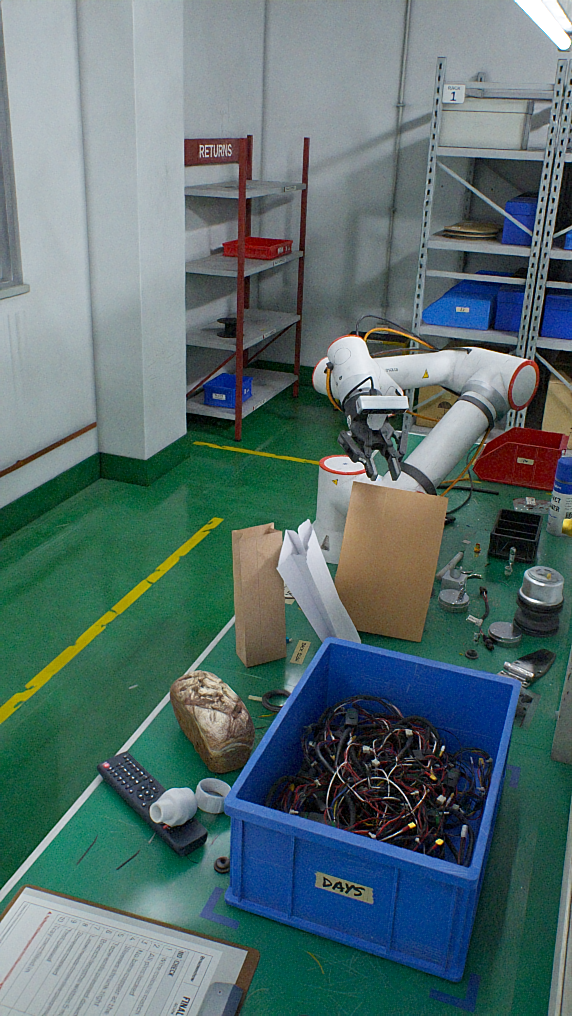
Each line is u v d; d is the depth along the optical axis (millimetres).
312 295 5933
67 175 3795
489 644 1665
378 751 1220
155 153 3930
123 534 3885
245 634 1557
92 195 3933
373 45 5242
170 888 1125
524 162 5182
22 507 3884
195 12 4588
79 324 4077
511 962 1044
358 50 5281
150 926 1066
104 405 4316
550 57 4942
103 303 4112
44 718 2688
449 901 979
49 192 3698
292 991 998
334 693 1392
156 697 2807
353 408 1613
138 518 4044
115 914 1080
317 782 1157
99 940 1045
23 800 2366
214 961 1025
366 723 1391
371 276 5746
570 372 4653
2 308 3542
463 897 970
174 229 4217
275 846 1043
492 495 2371
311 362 6111
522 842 1220
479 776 1330
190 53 4612
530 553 1989
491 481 2462
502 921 1097
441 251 5532
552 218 4114
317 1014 974
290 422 5414
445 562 1996
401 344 5564
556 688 1561
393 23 5161
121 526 3959
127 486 4387
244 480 4518
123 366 4198
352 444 1571
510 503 2325
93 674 2908
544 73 4981
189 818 1188
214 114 4987
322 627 1505
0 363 3590
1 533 3773
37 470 3963
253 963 1026
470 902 985
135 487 4379
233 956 1032
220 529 3969
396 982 1014
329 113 5470
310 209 5728
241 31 5127
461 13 5019
